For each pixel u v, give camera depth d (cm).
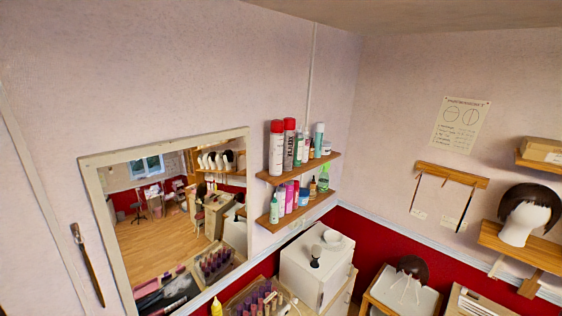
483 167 127.9
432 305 149.9
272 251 145.5
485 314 130.6
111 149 66.9
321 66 128.5
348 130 177.0
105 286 77.1
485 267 138.5
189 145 80.9
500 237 117.2
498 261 129.2
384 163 164.9
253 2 83.5
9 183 53.9
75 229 65.8
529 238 118.6
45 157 57.1
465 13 84.5
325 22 113.7
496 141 121.6
